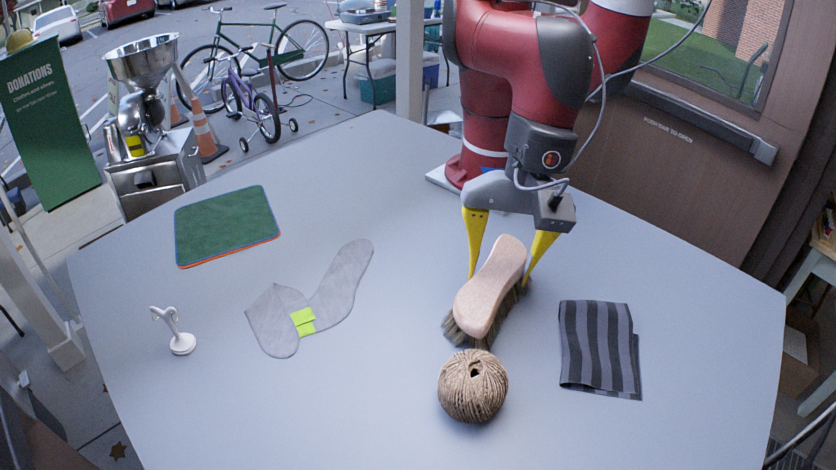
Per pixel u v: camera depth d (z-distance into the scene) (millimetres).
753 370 529
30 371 1294
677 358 560
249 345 568
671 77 1110
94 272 660
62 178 2234
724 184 1106
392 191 893
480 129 808
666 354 567
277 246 742
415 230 791
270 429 468
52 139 2063
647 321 621
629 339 583
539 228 437
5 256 1002
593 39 443
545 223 429
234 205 835
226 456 432
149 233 759
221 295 641
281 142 2985
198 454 427
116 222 2181
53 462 437
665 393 513
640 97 1170
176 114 3307
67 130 2131
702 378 528
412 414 499
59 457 475
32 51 1683
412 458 452
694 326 609
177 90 3110
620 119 1330
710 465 418
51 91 1918
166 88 2525
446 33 490
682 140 1173
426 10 3265
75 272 655
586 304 619
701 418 475
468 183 555
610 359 558
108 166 1682
